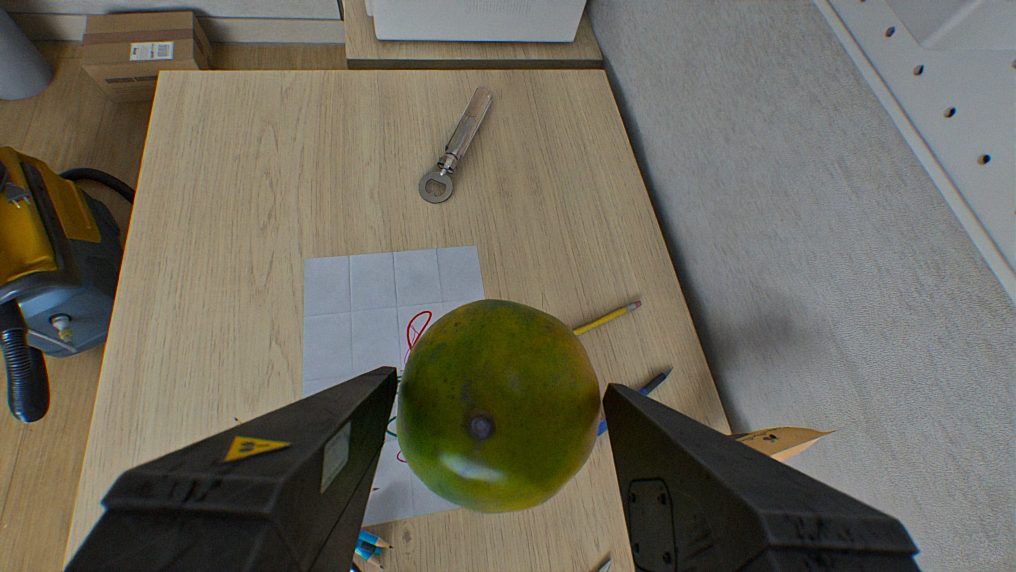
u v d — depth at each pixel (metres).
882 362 0.366
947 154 0.287
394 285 0.529
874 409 0.377
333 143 0.602
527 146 0.649
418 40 0.751
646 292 0.575
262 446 0.082
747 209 0.497
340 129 0.614
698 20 0.547
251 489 0.069
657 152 0.663
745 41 0.477
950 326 0.317
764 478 0.087
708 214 0.563
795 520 0.073
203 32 1.502
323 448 0.088
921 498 0.347
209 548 0.064
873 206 0.361
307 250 0.533
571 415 0.145
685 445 0.102
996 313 0.291
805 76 0.411
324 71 0.653
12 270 0.845
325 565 0.096
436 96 0.664
